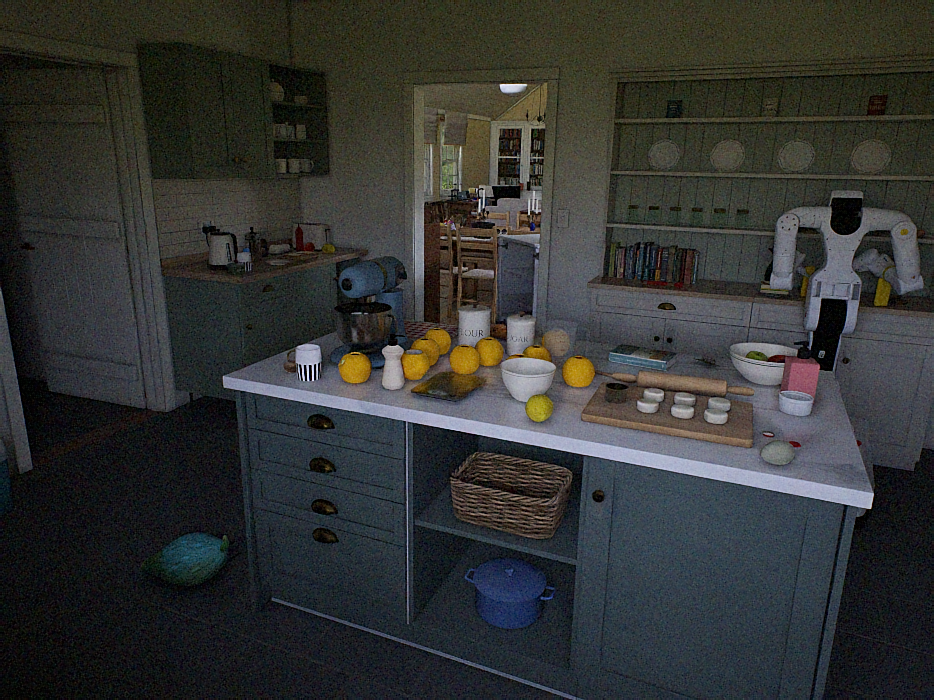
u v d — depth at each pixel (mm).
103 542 2864
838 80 3667
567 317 4615
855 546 2936
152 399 4277
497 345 2306
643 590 1830
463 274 6732
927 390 3487
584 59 4166
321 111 4946
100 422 4107
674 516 1743
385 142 4836
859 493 1499
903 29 3524
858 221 3041
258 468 2283
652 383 2096
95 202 4019
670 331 3924
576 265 4501
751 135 3891
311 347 2186
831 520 1584
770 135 3854
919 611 2528
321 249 4946
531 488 2235
